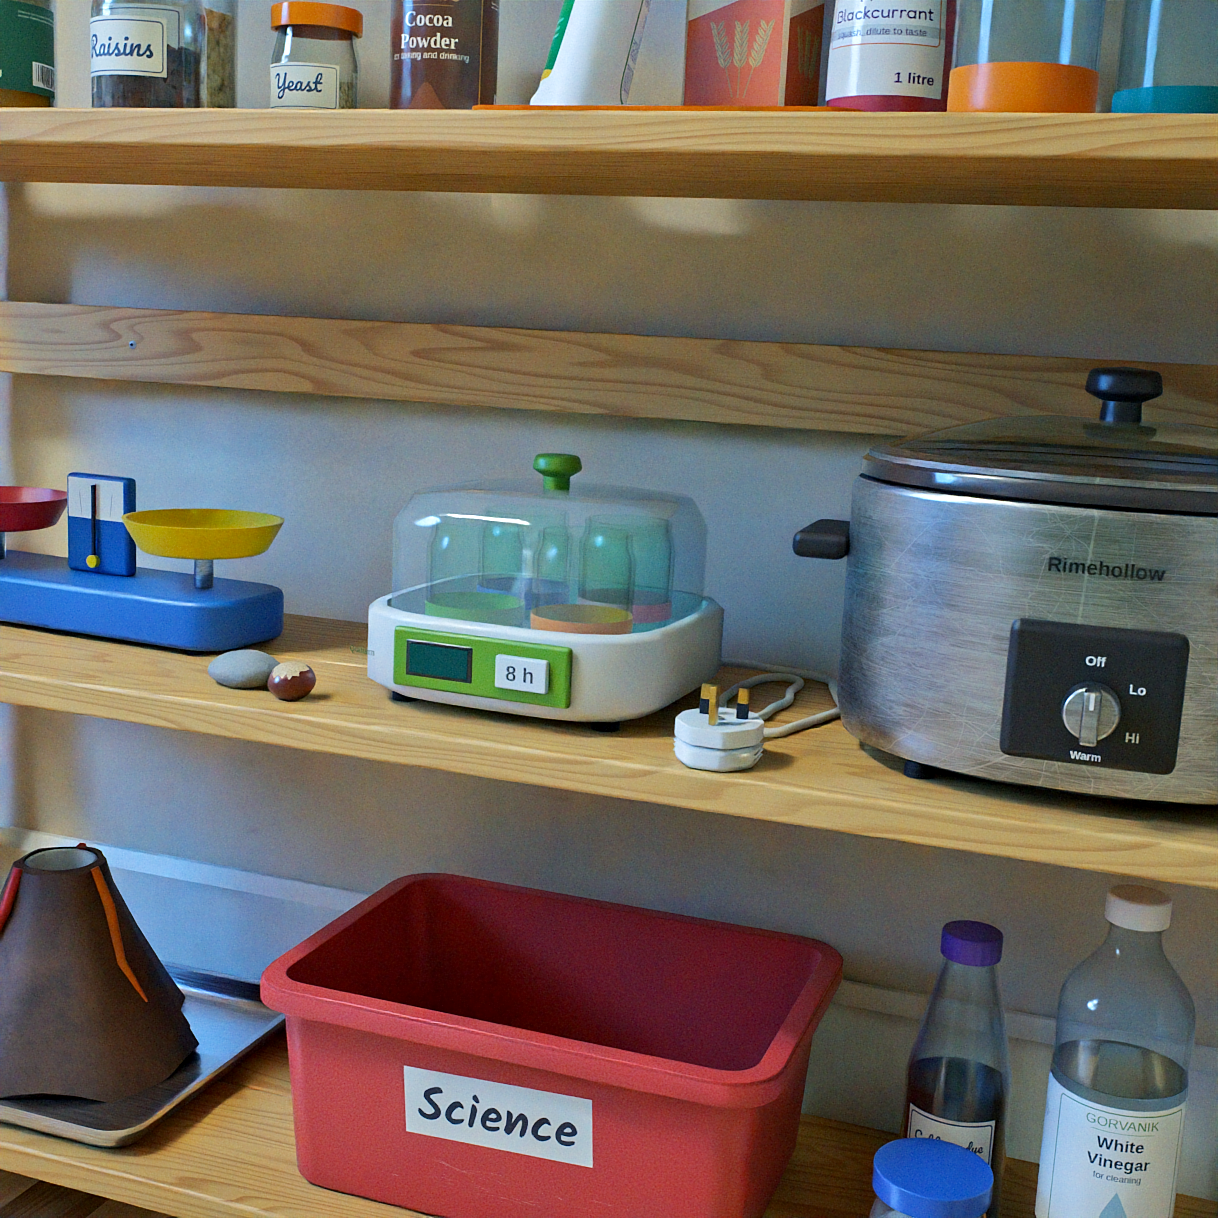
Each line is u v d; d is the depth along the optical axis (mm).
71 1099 1161
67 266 1344
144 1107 1155
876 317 1123
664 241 1167
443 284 1231
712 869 1230
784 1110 1061
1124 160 768
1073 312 1078
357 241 1250
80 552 1199
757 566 1181
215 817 1380
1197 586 804
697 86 1028
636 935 1187
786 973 1151
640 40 1019
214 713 988
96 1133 1085
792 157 829
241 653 1033
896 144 798
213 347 1263
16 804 1452
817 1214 1065
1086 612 818
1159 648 804
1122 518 806
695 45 1025
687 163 887
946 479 852
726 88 1020
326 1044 1035
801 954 1145
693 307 1167
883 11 944
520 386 1179
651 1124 964
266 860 1369
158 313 1275
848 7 959
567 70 986
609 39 982
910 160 815
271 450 1305
